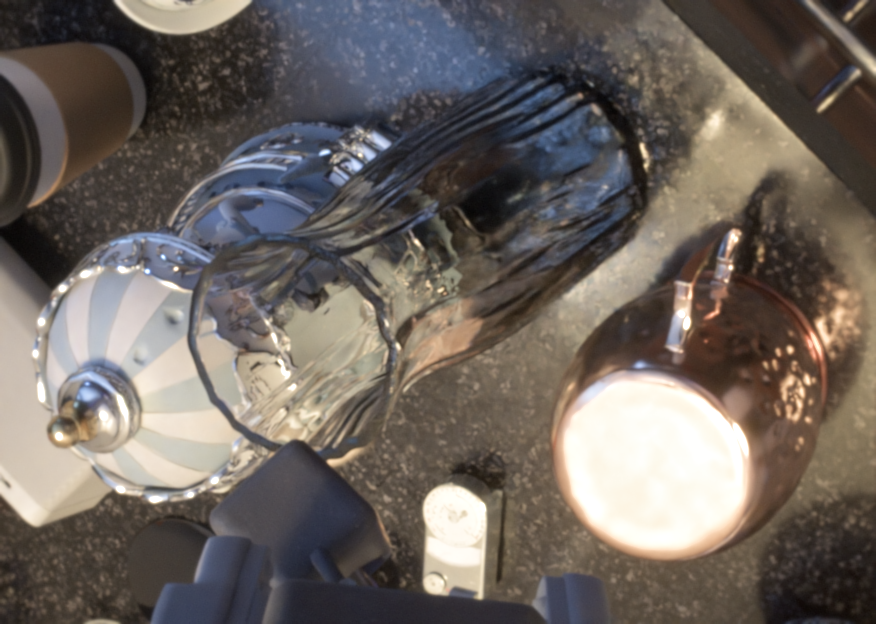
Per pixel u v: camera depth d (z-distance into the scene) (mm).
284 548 313
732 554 676
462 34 655
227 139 713
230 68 702
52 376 589
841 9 862
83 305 581
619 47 631
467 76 660
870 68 713
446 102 667
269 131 697
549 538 709
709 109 624
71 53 685
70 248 766
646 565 694
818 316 631
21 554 839
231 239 616
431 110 671
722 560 679
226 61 702
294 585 194
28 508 710
